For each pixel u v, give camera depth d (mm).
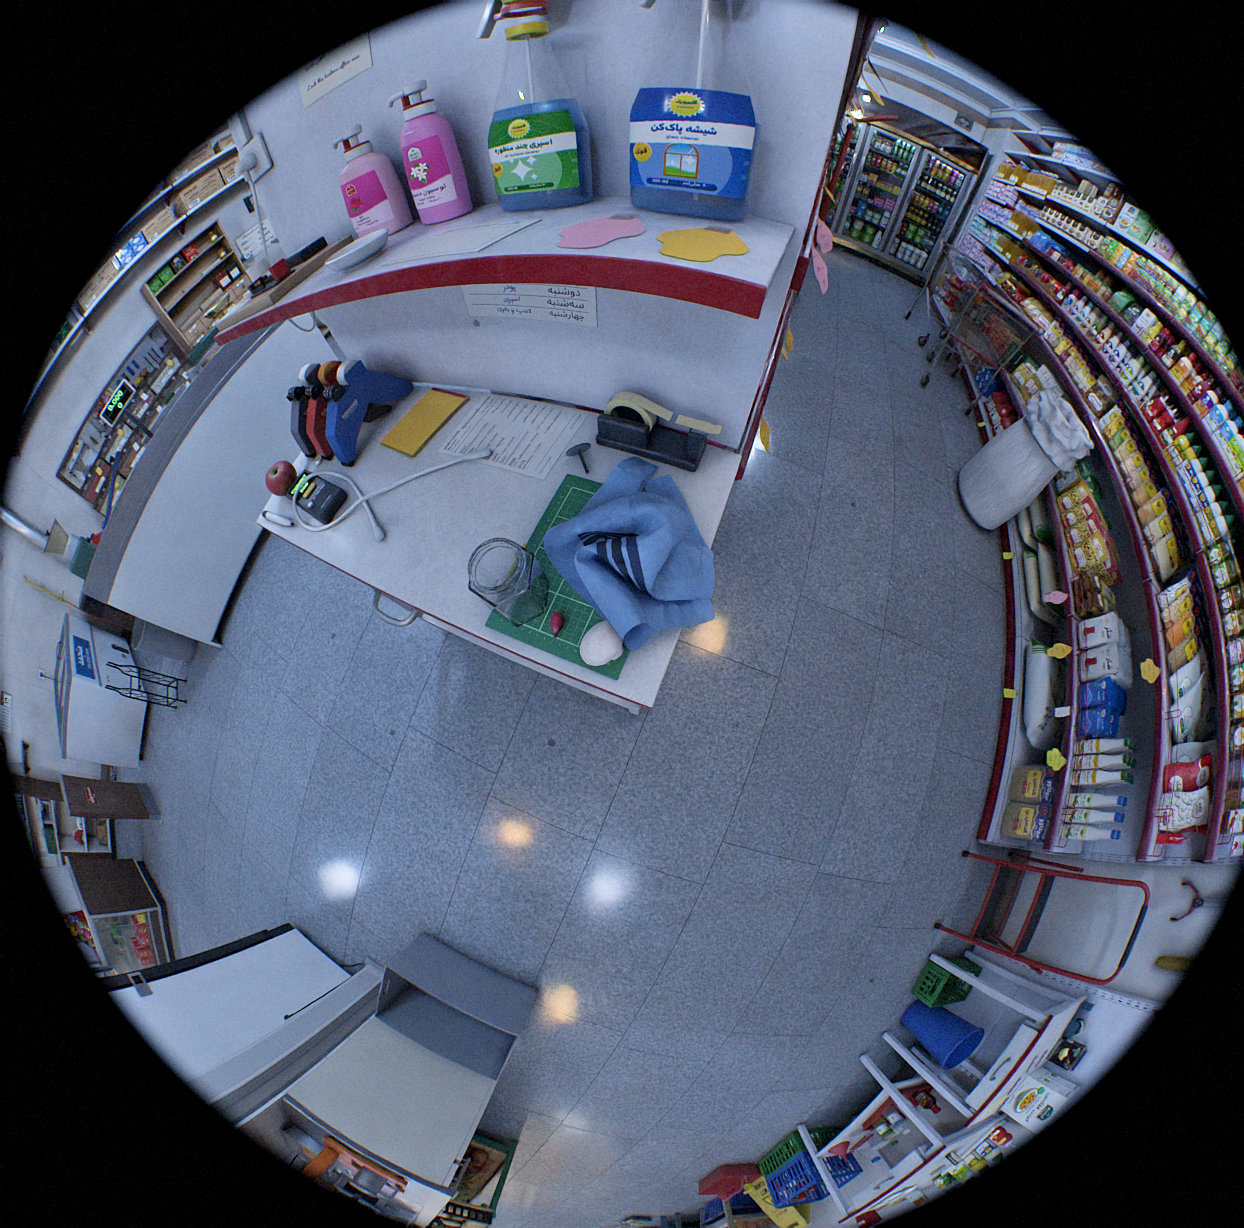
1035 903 608
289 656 1308
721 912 1073
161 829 879
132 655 1226
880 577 1455
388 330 445
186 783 1037
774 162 142
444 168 149
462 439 527
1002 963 680
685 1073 808
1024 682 1193
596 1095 749
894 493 1600
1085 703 779
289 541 479
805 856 1131
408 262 171
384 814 1140
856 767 1226
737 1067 811
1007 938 775
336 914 973
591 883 1106
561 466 509
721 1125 648
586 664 424
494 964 980
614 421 464
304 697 1257
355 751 1206
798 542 1492
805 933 1033
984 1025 498
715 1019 916
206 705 1198
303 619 1362
